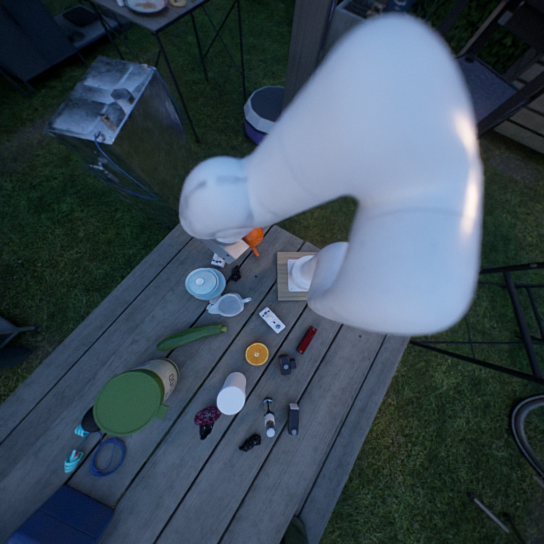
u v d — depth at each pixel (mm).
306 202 137
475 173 99
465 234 93
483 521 1057
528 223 1629
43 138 1464
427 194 102
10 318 1130
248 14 2021
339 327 568
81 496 408
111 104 585
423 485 1073
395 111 72
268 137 120
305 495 681
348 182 105
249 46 1913
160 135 739
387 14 1509
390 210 111
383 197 116
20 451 650
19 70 1419
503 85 1024
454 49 1784
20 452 649
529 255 1538
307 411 492
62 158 1408
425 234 95
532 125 1611
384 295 98
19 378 1058
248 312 544
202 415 436
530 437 1187
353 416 758
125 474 430
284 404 491
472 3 1542
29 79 1563
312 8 852
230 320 534
